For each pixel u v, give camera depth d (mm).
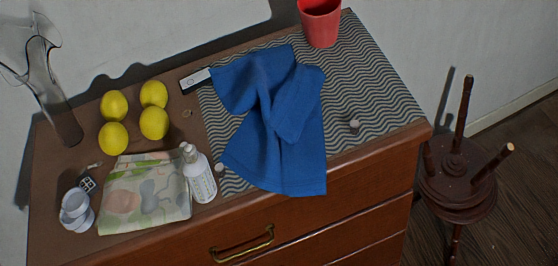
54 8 1012
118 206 852
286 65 1032
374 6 1406
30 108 1148
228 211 827
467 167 1667
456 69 1788
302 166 850
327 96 959
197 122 969
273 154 853
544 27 1864
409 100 915
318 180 833
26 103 1134
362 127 895
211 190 832
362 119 907
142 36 1158
